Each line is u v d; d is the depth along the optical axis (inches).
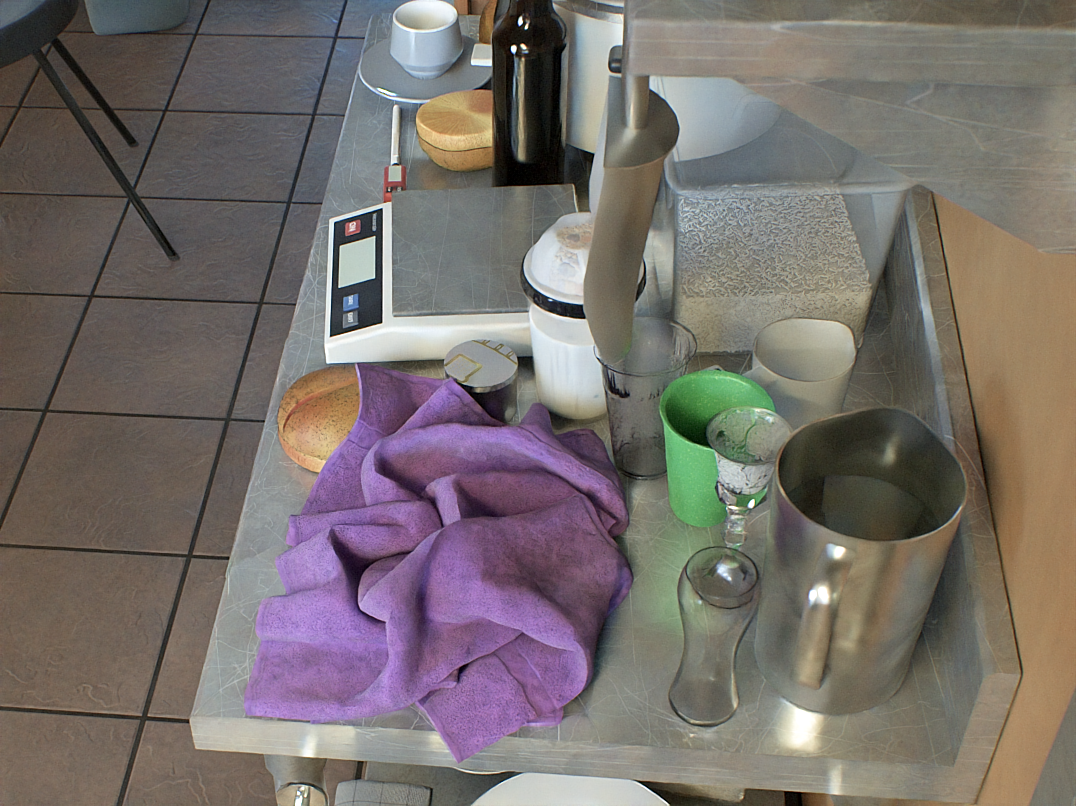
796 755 44.07
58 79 108.60
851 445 43.77
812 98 34.43
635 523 50.37
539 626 45.11
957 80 30.42
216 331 111.29
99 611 93.90
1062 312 39.10
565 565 47.85
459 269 56.13
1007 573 42.83
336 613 46.05
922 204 54.62
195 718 46.00
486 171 64.03
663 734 44.74
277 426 54.16
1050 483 39.32
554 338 51.27
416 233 57.69
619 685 45.99
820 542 40.45
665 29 30.37
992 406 45.40
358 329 55.40
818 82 34.15
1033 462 40.92
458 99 64.49
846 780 44.54
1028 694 40.22
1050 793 36.31
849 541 39.89
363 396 51.53
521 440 49.89
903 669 44.52
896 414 43.11
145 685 89.96
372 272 57.33
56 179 124.99
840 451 43.83
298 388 52.84
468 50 69.35
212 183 123.72
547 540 48.04
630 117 39.58
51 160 126.86
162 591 94.78
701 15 30.34
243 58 136.38
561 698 45.19
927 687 45.48
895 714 44.88
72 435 104.54
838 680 43.79
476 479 48.89
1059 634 37.91
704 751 44.36
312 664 46.31
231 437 103.75
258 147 126.91
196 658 91.15
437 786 72.99
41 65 107.87
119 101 132.45
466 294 55.15
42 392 107.59
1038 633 39.64
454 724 44.62
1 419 105.89
